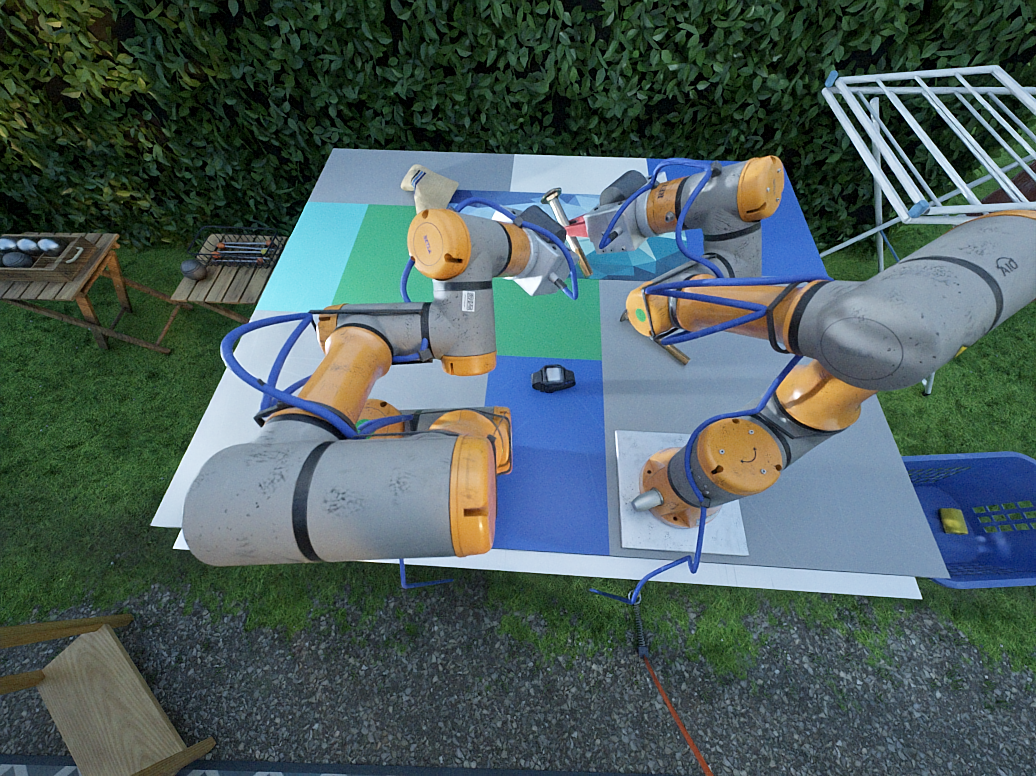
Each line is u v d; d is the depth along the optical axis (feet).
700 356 2.373
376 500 0.655
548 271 1.473
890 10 3.644
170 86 4.409
